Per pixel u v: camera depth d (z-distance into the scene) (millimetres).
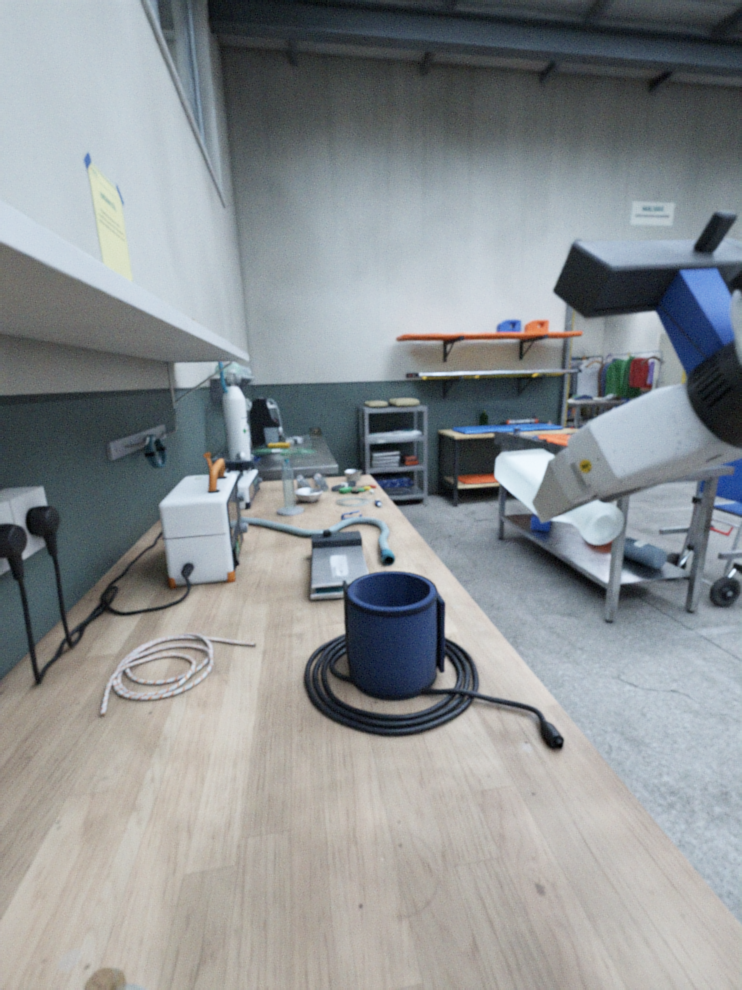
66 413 842
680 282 231
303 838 389
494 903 337
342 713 527
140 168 1392
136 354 1153
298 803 422
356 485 1660
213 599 828
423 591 604
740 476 2467
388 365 4677
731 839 1265
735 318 191
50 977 302
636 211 4711
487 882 351
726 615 2422
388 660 539
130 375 1186
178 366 1691
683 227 4834
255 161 4062
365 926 325
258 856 375
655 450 224
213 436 2300
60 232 865
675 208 4772
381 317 4553
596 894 341
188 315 1917
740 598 2597
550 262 4695
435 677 585
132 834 397
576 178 4540
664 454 222
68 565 812
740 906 1106
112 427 1047
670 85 4476
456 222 4456
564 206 4585
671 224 4803
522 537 3681
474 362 4814
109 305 459
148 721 531
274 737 501
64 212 887
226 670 621
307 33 3311
